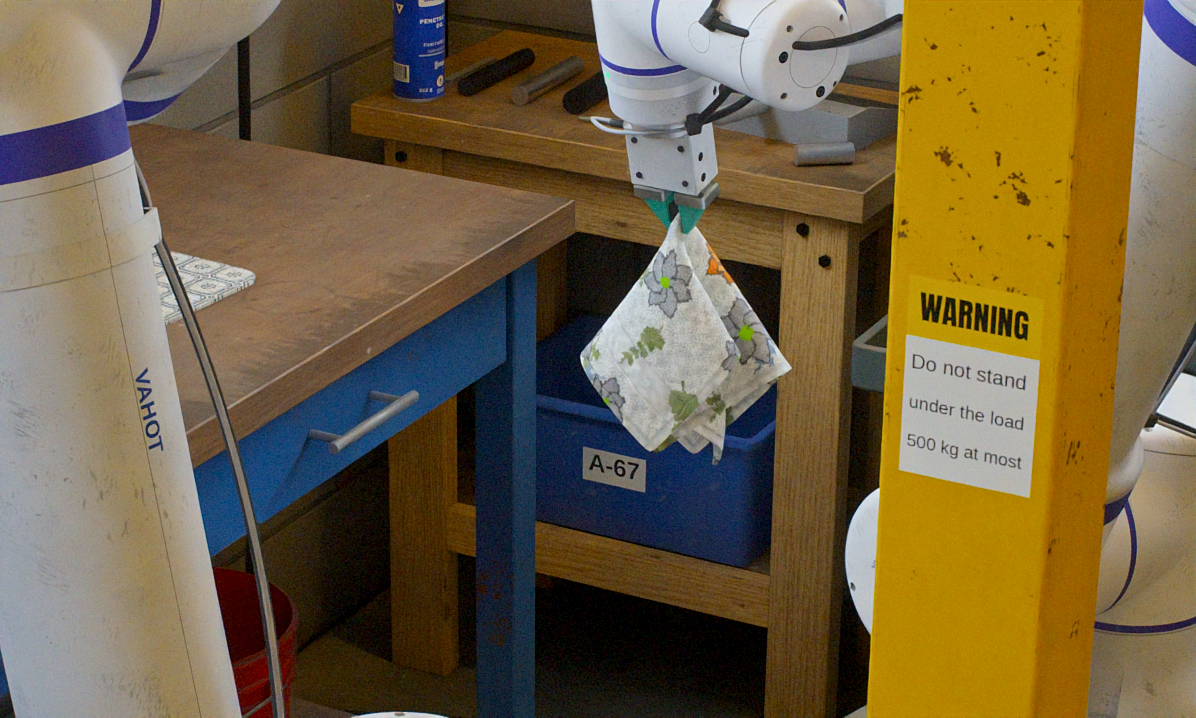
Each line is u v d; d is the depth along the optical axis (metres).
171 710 1.703
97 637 1.682
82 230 1.644
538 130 3.717
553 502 3.943
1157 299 2.135
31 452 1.659
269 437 2.833
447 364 3.120
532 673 3.425
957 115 1.231
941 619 1.315
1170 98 2.041
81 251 1.644
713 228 3.660
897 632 1.328
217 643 1.735
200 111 3.691
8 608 1.697
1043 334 1.246
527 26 4.137
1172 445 2.384
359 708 4.001
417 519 4.017
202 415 2.676
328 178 3.288
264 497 2.845
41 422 1.654
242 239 3.104
